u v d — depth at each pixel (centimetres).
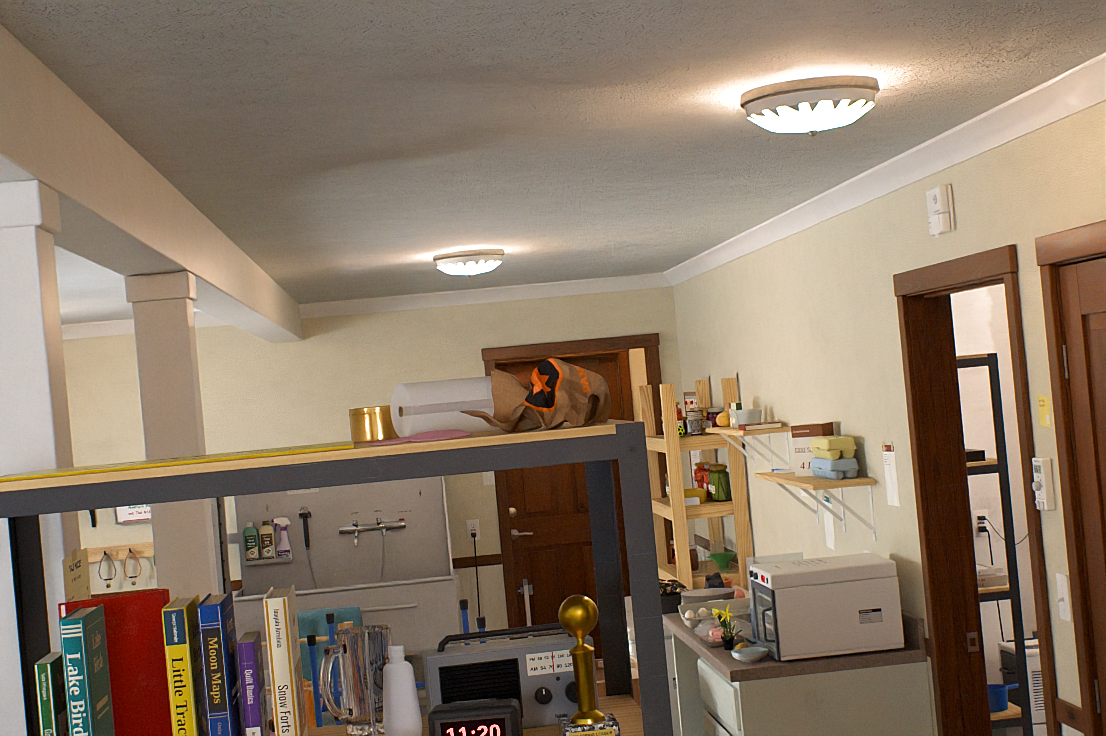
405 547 981.3
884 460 591.3
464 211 569.5
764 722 558.1
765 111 373.6
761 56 336.8
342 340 988.0
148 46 277.6
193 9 255.5
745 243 776.2
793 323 708.6
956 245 496.5
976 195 475.9
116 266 429.6
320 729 266.2
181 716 233.2
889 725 561.5
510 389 237.4
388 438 261.7
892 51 344.7
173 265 441.3
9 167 256.8
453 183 492.2
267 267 716.1
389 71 317.2
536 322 997.6
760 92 372.2
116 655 255.7
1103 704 420.1
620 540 1128.4
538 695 250.3
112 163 345.4
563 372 234.9
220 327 982.4
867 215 585.3
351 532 973.3
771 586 562.1
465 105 361.9
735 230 747.8
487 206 560.8
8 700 270.1
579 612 234.3
